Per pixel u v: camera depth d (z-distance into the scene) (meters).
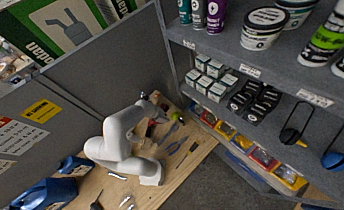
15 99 0.601
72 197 0.796
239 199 1.333
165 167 0.807
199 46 0.529
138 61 0.914
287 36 0.436
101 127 1.042
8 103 0.593
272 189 1.318
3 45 3.827
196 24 0.550
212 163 1.553
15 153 0.734
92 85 0.799
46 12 0.592
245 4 0.590
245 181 1.398
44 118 0.728
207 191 1.423
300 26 0.447
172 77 1.270
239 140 1.086
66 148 0.939
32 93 0.629
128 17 0.718
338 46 0.299
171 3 0.827
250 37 0.410
